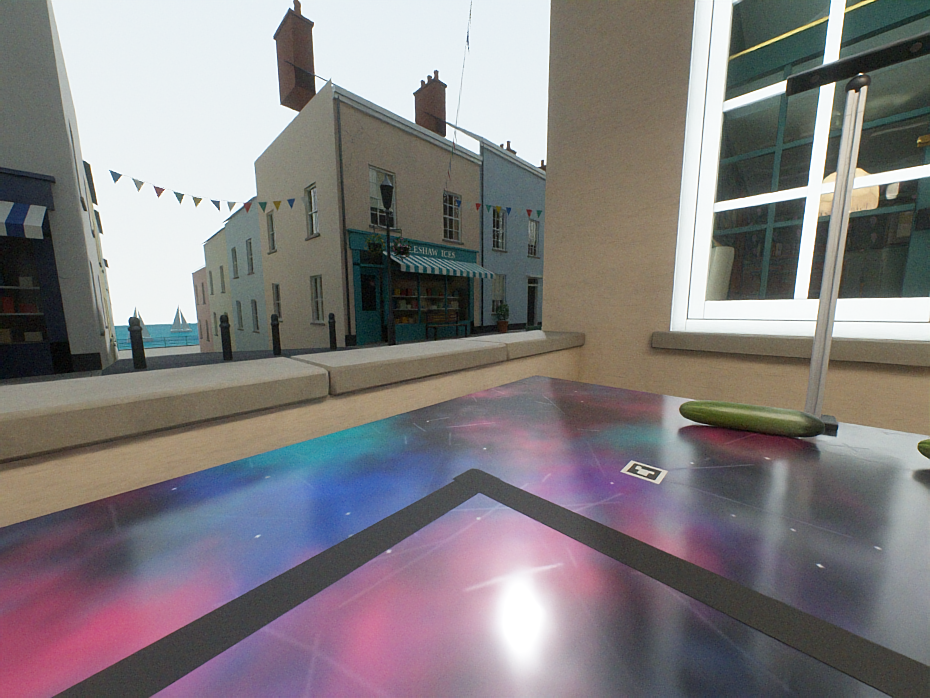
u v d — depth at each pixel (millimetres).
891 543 299
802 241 1027
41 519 344
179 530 325
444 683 191
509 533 317
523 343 1141
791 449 495
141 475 489
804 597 245
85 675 197
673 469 438
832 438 534
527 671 197
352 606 241
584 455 481
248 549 299
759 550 292
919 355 850
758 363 1102
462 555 289
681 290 1248
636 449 500
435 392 899
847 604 239
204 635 220
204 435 539
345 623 228
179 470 520
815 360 588
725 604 239
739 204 1121
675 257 1234
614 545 299
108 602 246
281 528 327
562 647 210
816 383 593
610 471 434
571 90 1439
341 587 257
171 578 267
